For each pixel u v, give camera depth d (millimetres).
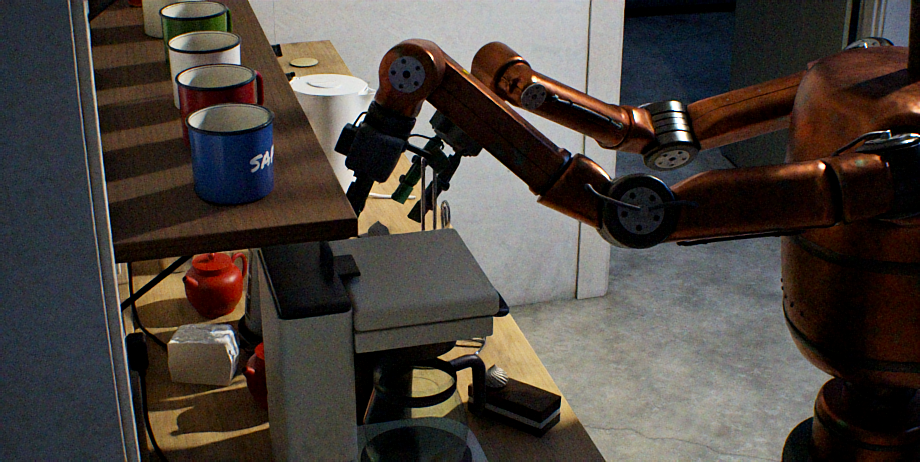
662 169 2305
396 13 3474
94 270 1046
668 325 3865
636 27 6738
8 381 1068
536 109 2080
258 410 1801
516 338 1987
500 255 3885
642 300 4008
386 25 3482
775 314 3926
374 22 3469
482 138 1715
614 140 2207
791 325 2077
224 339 1839
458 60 3580
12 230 1012
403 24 3493
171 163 1403
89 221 1027
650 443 3305
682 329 3843
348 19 3446
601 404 3473
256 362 1781
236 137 1267
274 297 1438
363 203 1760
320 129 2349
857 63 1980
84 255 1038
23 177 996
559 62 3663
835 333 1972
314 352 1416
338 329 1412
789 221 1727
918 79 1893
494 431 1758
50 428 1098
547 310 3949
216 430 1755
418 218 2160
